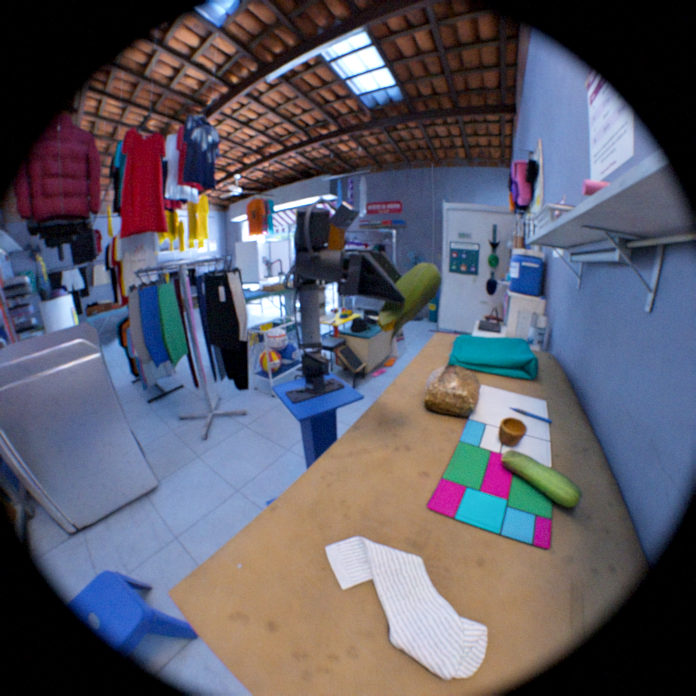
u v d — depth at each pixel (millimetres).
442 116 2253
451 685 111
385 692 113
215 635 153
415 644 147
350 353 2442
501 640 140
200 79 1707
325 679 126
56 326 1886
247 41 1312
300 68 1764
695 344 172
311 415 711
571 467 353
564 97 546
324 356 764
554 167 864
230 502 1146
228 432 1723
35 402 581
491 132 2512
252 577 231
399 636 159
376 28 1217
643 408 272
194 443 1568
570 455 382
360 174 4560
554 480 294
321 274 429
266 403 2120
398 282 400
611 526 217
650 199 133
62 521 643
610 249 365
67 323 2050
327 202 389
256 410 2015
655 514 175
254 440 1661
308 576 240
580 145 520
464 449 453
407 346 3408
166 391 2173
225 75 1723
